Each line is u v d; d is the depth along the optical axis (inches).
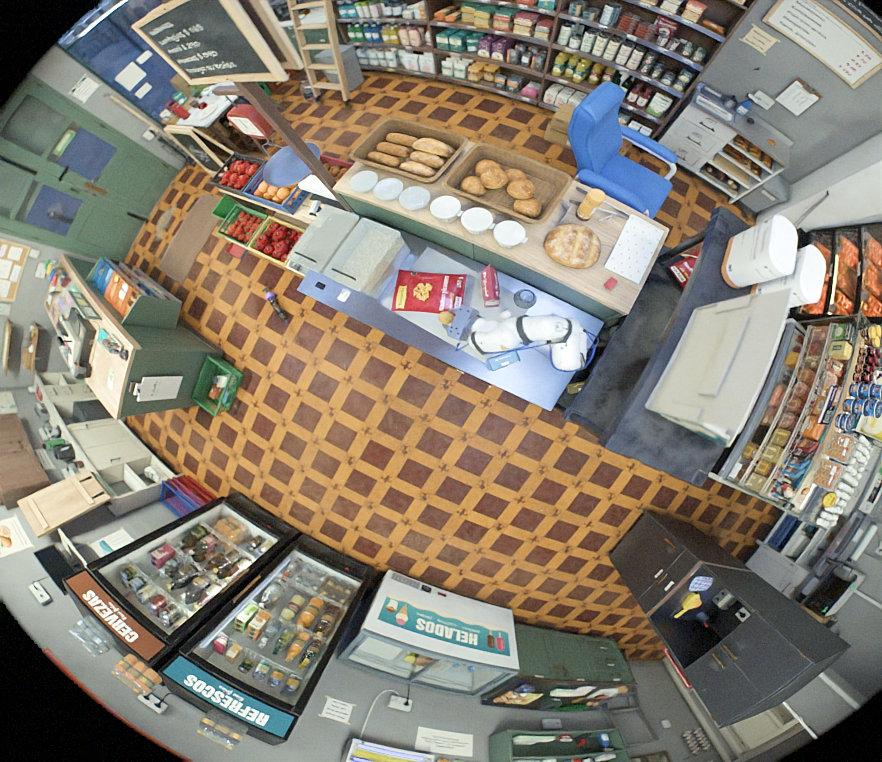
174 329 78.73
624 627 87.08
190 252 90.49
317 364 89.71
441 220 45.75
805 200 64.38
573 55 62.06
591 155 60.97
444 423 89.33
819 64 22.04
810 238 72.48
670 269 49.38
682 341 32.61
